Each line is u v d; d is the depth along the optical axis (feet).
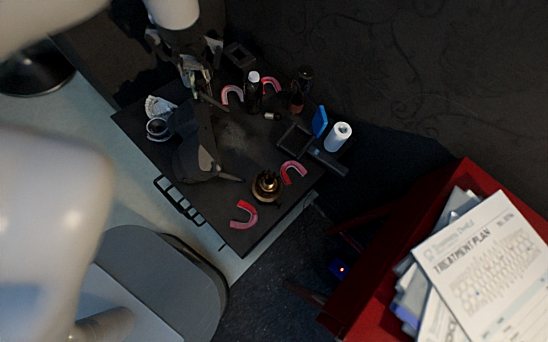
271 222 1.615
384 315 0.983
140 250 2.219
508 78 1.082
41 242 0.363
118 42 1.703
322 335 3.046
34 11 0.438
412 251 1.007
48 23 0.474
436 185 1.370
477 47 1.087
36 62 3.690
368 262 1.296
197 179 1.519
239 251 1.514
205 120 1.529
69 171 0.391
